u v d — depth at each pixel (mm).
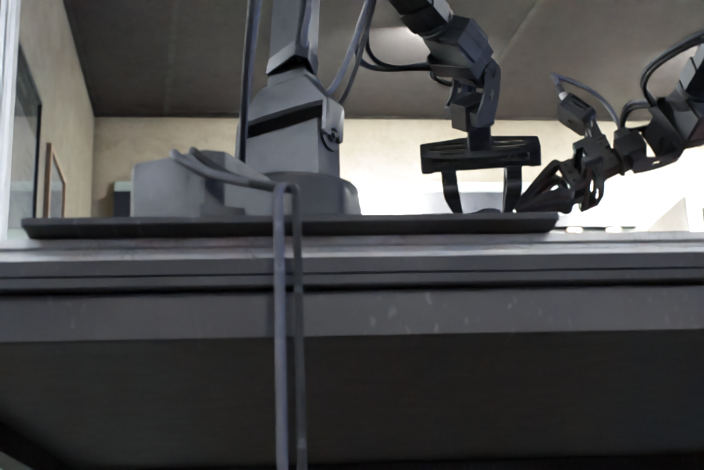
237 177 819
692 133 1446
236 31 4052
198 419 1407
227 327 824
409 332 832
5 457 1405
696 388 1312
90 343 818
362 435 1594
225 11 3912
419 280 834
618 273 845
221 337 822
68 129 3936
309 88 1032
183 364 1083
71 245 837
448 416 1452
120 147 4677
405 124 4833
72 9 3864
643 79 1414
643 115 4892
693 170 4899
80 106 4260
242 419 1419
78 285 816
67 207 3908
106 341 816
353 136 4793
